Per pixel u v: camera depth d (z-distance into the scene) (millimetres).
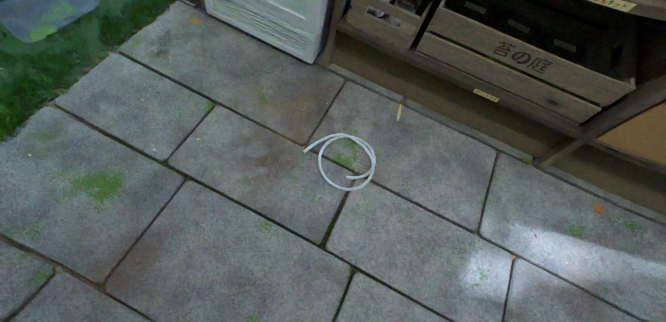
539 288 981
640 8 744
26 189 912
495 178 1142
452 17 948
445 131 1208
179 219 928
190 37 1249
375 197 1043
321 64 1283
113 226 897
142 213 923
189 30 1265
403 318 889
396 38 1067
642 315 992
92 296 816
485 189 1114
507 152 1203
